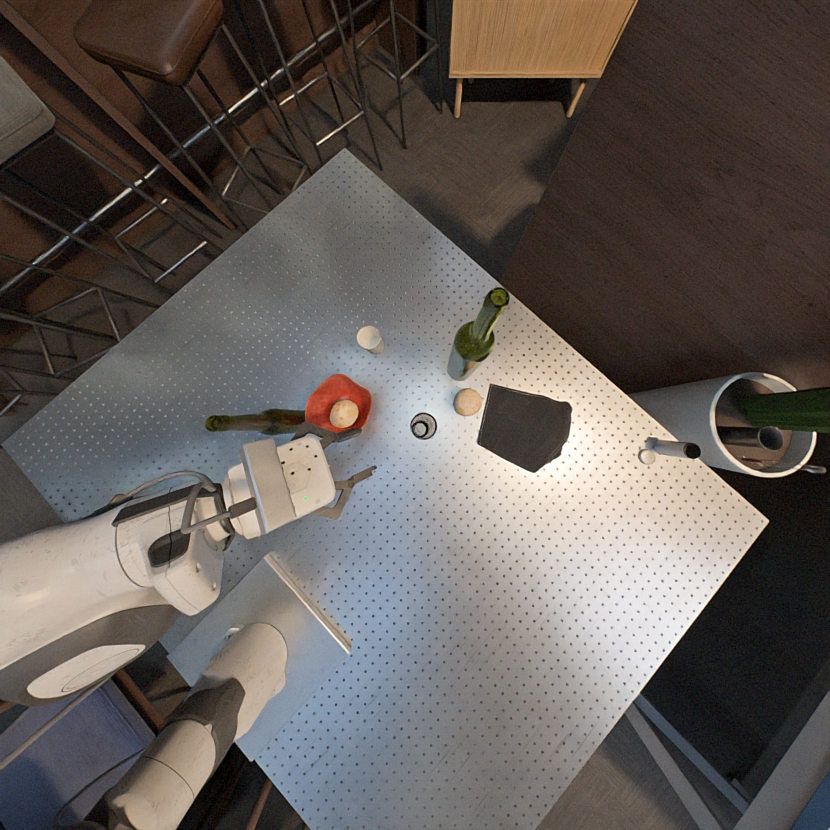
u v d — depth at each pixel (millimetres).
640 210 600
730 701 1089
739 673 1102
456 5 1044
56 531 164
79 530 166
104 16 618
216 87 1179
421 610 488
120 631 177
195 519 186
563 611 487
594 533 505
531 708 467
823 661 1107
